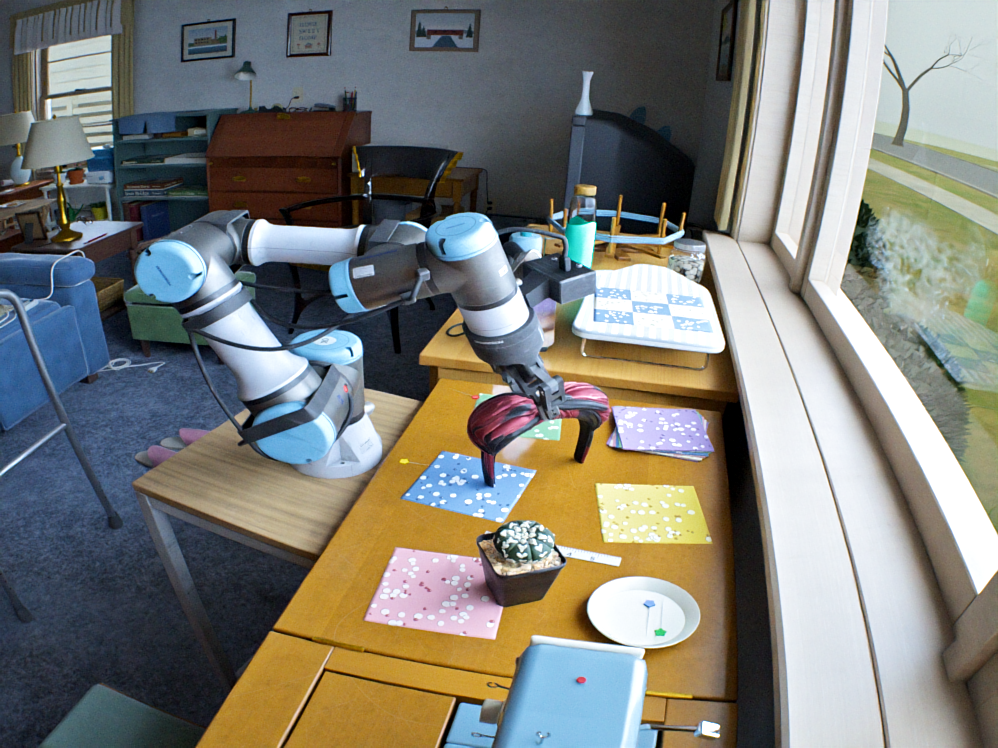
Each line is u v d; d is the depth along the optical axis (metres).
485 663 0.611
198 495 0.861
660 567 0.748
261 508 0.848
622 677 0.388
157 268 0.644
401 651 0.619
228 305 0.689
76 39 3.660
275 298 3.465
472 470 0.915
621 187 2.367
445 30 3.429
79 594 1.490
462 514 0.827
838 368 1.085
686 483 0.904
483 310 0.687
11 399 1.981
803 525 0.698
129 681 1.264
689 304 1.289
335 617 0.655
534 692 0.378
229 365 0.729
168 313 2.602
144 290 0.659
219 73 3.780
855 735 0.433
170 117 3.646
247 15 3.533
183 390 2.520
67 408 2.336
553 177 3.824
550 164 3.784
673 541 0.791
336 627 0.642
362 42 3.549
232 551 1.721
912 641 0.527
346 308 0.677
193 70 3.789
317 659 0.600
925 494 0.685
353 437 0.914
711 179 2.734
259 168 3.659
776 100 1.620
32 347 1.381
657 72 3.367
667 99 3.443
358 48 3.574
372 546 0.763
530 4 3.272
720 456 0.969
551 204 1.833
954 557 0.579
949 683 0.472
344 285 0.660
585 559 0.757
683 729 0.417
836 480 0.779
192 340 0.697
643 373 1.167
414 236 0.747
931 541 0.640
